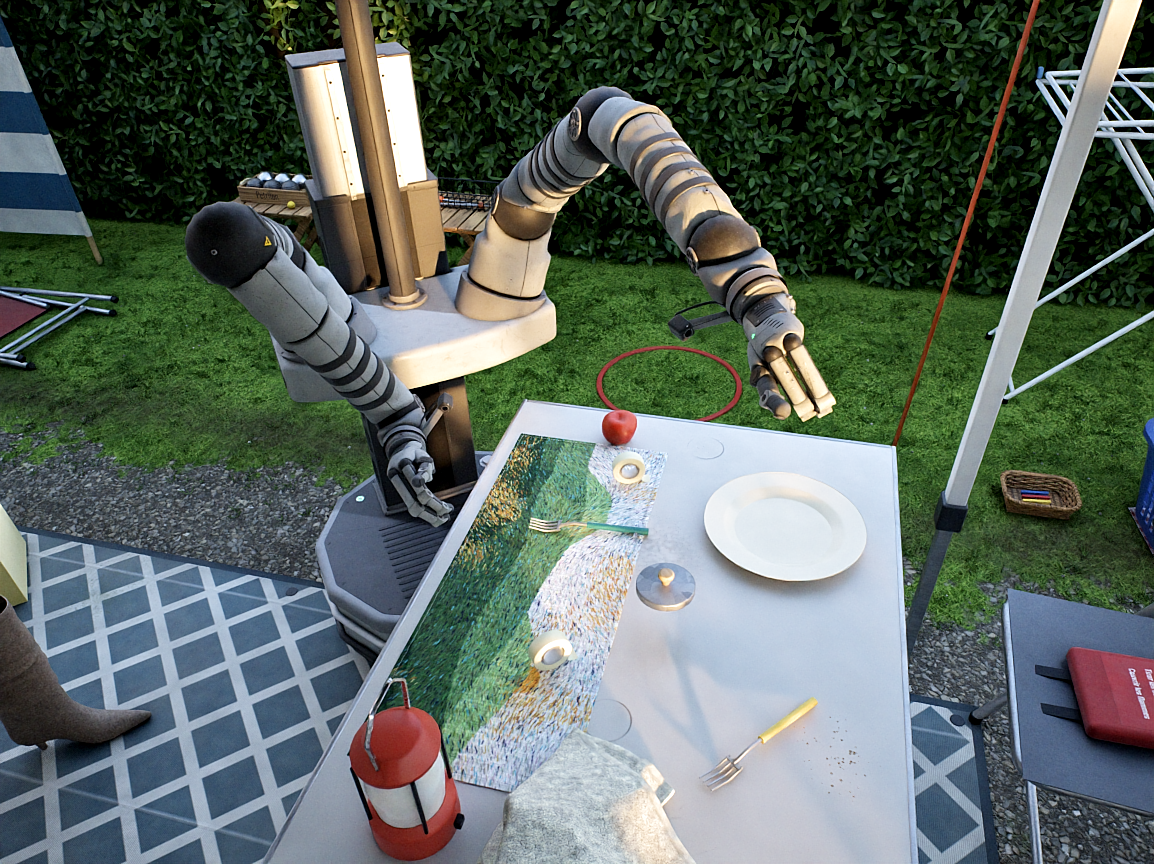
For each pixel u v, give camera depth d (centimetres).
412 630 116.3
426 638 114.9
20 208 376.9
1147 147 294.7
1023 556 222.6
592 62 322.2
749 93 322.4
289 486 253.9
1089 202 307.6
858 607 117.4
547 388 292.4
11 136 355.7
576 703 105.8
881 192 332.3
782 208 334.1
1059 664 140.9
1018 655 141.5
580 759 97.5
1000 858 159.5
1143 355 300.4
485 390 294.1
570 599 119.9
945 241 337.5
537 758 99.8
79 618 213.9
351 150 153.0
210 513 245.6
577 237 368.8
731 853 90.3
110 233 417.3
